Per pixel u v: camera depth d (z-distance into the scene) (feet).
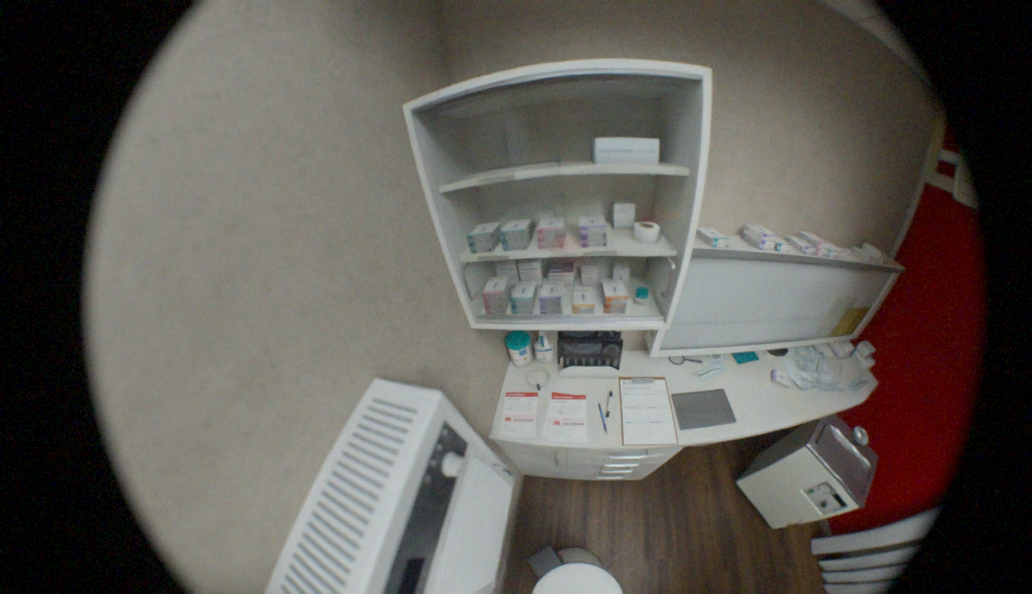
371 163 0.994
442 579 0.666
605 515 3.554
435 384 1.685
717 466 3.738
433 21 1.095
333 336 0.849
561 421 2.723
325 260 0.803
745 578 1.592
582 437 2.507
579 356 3.066
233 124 0.270
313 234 0.727
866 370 1.717
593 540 3.167
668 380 2.935
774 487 2.212
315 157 0.656
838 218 1.471
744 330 2.470
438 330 1.775
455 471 0.906
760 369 2.643
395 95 1.027
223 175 0.300
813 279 1.770
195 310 0.267
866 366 1.665
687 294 2.307
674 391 2.774
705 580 1.907
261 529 0.276
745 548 2.080
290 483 0.479
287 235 0.604
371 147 0.967
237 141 0.309
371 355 1.082
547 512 3.780
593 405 2.849
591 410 2.794
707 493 3.339
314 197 0.701
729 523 2.642
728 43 0.925
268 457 0.431
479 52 1.400
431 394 0.985
